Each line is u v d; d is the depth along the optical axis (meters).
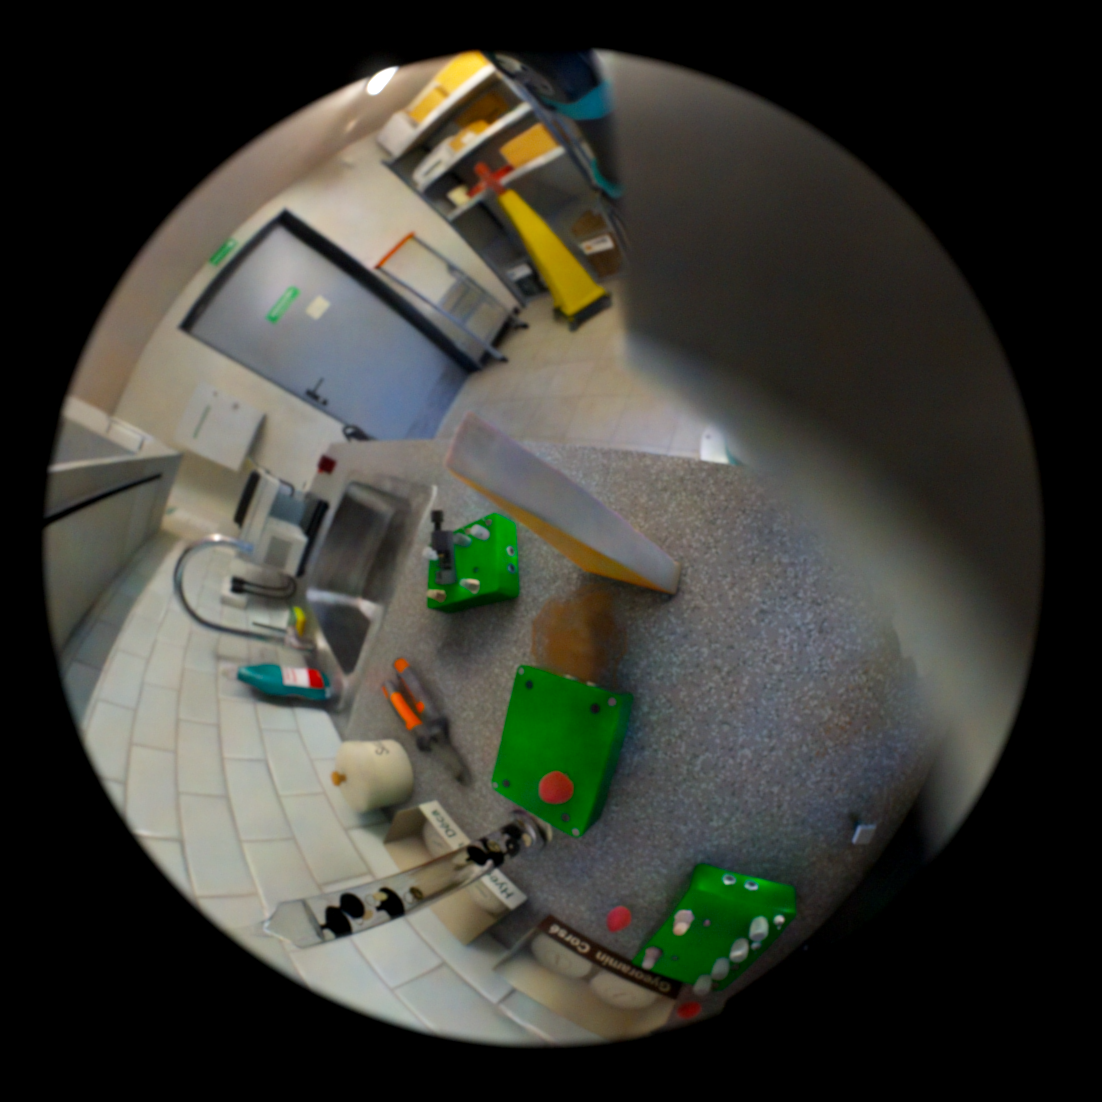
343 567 0.835
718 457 1.093
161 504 0.589
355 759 0.298
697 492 0.263
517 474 0.138
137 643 0.260
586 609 0.289
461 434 0.119
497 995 0.106
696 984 0.067
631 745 0.226
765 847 0.135
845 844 0.098
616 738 0.196
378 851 0.270
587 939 0.156
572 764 0.195
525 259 1.902
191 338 0.806
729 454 1.020
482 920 0.200
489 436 0.126
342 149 0.749
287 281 1.177
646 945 0.114
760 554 0.218
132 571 0.376
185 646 0.371
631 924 0.151
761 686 0.189
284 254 1.060
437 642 0.385
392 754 0.340
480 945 0.176
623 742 0.230
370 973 0.088
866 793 0.109
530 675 0.240
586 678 0.267
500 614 0.343
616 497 0.309
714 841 0.159
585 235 1.531
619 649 0.260
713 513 0.250
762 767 0.166
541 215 1.754
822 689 0.161
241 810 0.196
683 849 0.168
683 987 0.084
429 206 1.478
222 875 0.097
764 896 0.102
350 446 0.913
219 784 0.204
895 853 0.057
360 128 0.628
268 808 0.230
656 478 0.290
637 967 0.117
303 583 0.796
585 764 0.190
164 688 0.252
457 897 0.224
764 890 0.108
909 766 0.094
